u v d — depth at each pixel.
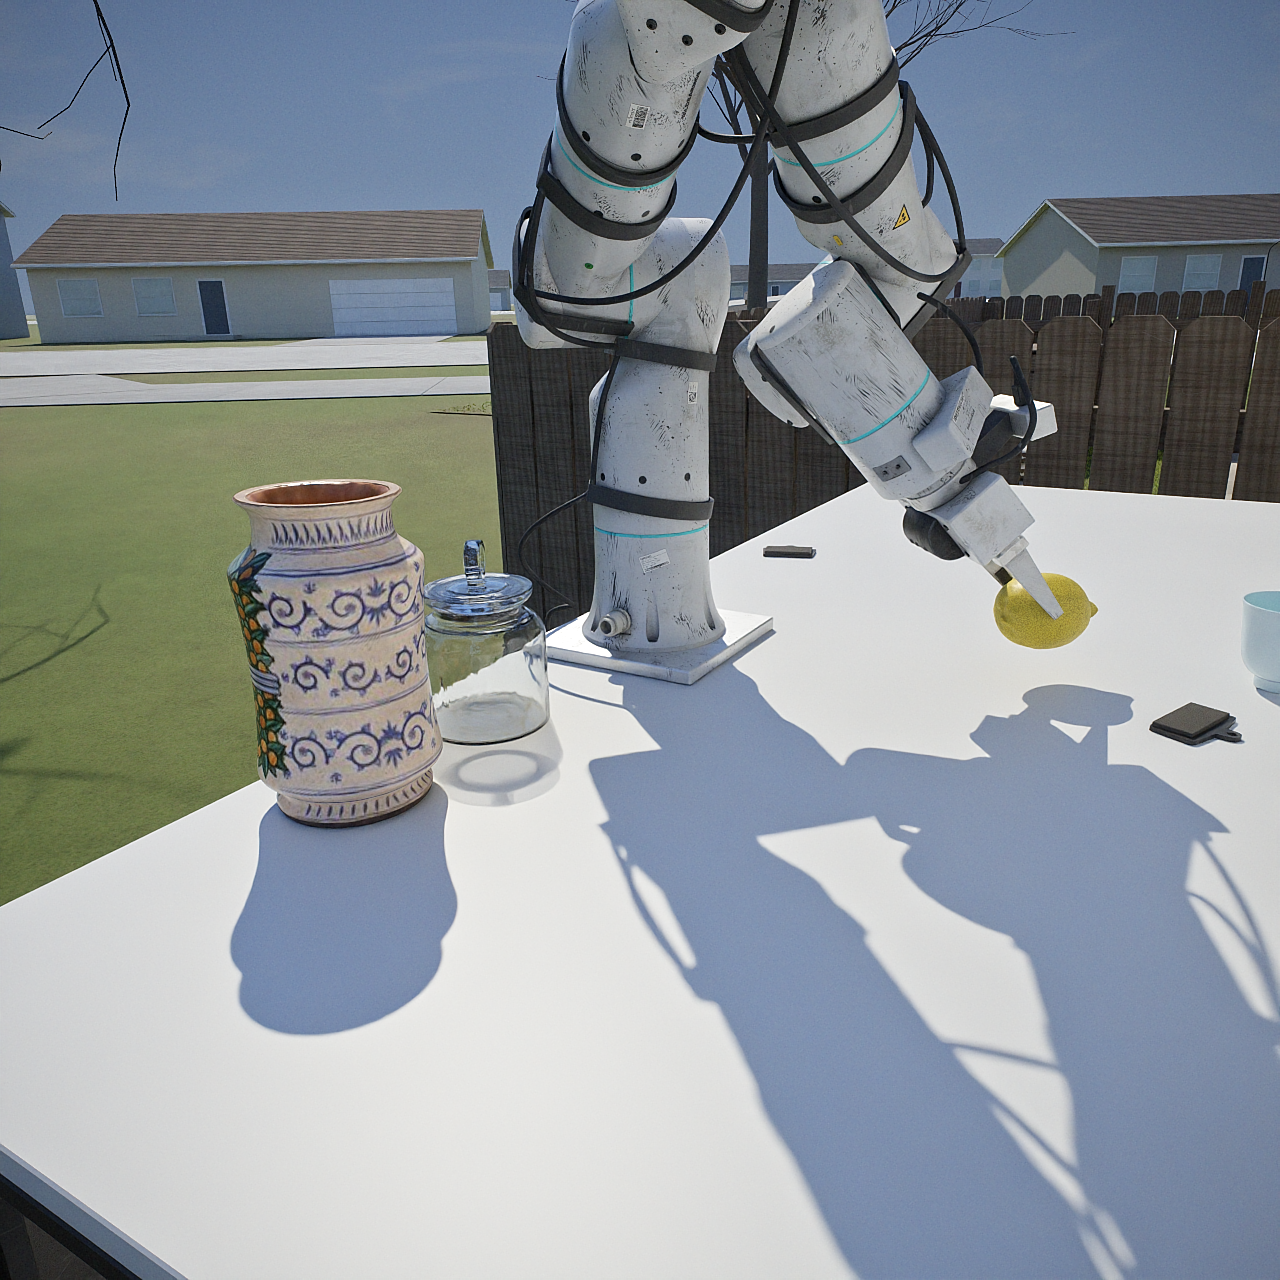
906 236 0.848
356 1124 0.471
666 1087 0.488
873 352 0.807
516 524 3.237
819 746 0.851
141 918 0.634
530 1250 0.407
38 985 0.574
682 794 0.774
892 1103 0.476
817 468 2.661
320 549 0.676
